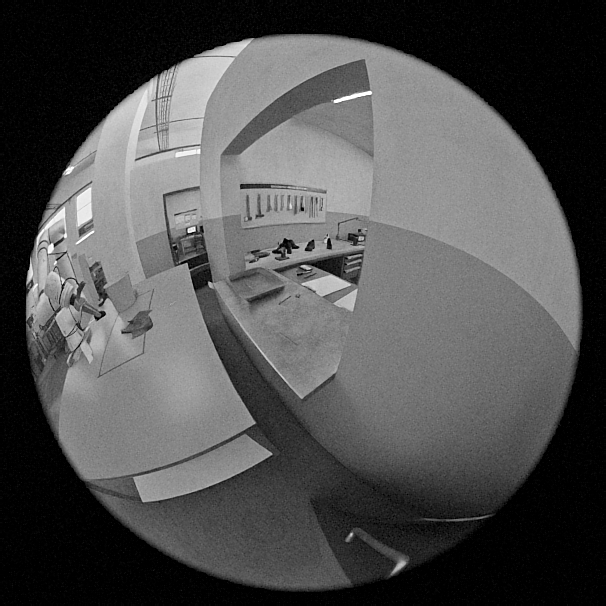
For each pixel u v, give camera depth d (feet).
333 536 0.421
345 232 9.150
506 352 0.317
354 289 3.563
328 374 1.477
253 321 2.096
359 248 7.281
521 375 0.219
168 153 8.902
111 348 1.464
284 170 4.950
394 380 0.958
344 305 2.985
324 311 2.320
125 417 0.776
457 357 0.565
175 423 0.991
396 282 0.748
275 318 2.162
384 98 0.214
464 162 0.212
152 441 0.738
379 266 0.792
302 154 4.880
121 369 1.245
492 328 0.382
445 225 0.441
